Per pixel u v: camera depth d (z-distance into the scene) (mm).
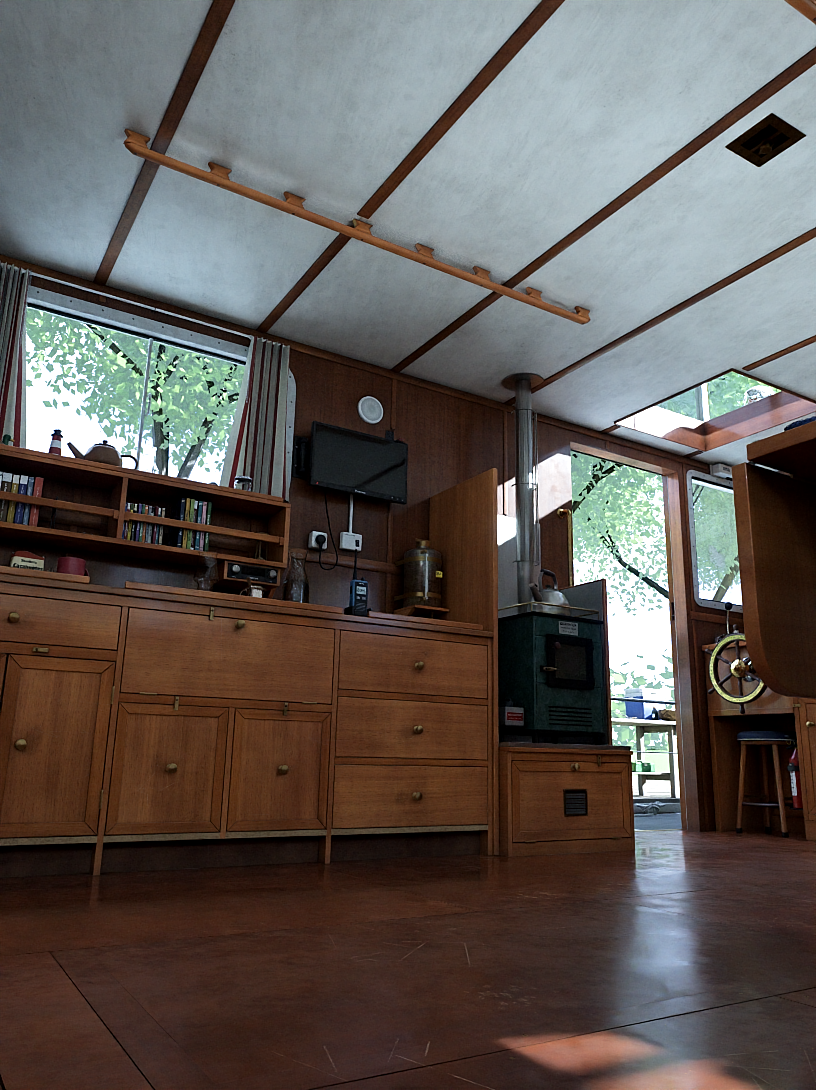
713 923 1759
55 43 2027
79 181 2517
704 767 4248
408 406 3712
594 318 3232
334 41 2004
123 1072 873
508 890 2145
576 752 3138
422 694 2914
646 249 2790
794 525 1055
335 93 2162
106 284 3069
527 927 1675
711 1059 949
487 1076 884
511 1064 920
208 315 3271
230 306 3201
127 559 2920
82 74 2118
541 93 2147
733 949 1516
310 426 3423
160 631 2474
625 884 2294
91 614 2380
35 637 2290
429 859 2765
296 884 2169
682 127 2252
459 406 3870
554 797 3058
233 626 2596
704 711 4339
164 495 2984
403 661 2898
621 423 4226
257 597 2646
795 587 1029
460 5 1901
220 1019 1054
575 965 1372
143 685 2416
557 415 4147
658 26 1945
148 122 2275
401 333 3378
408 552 3433
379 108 2208
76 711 2311
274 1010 1096
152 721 2413
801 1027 1072
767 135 2274
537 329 3323
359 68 2081
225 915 1733
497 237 2743
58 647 2316
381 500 3535
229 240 2790
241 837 2479
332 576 3337
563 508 4094
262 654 2629
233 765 2509
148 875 2272
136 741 2379
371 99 2179
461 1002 1150
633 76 2088
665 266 2884
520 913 1827
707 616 4494
